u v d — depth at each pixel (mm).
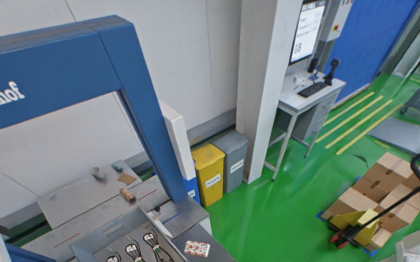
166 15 1030
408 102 3063
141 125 659
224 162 1820
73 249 716
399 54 3669
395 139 2796
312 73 1837
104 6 865
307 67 1912
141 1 931
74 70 458
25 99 438
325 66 2121
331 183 2389
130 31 476
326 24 1660
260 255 1889
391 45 3048
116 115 1204
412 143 2723
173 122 679
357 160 2612
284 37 1179
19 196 1158
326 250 1928
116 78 523
